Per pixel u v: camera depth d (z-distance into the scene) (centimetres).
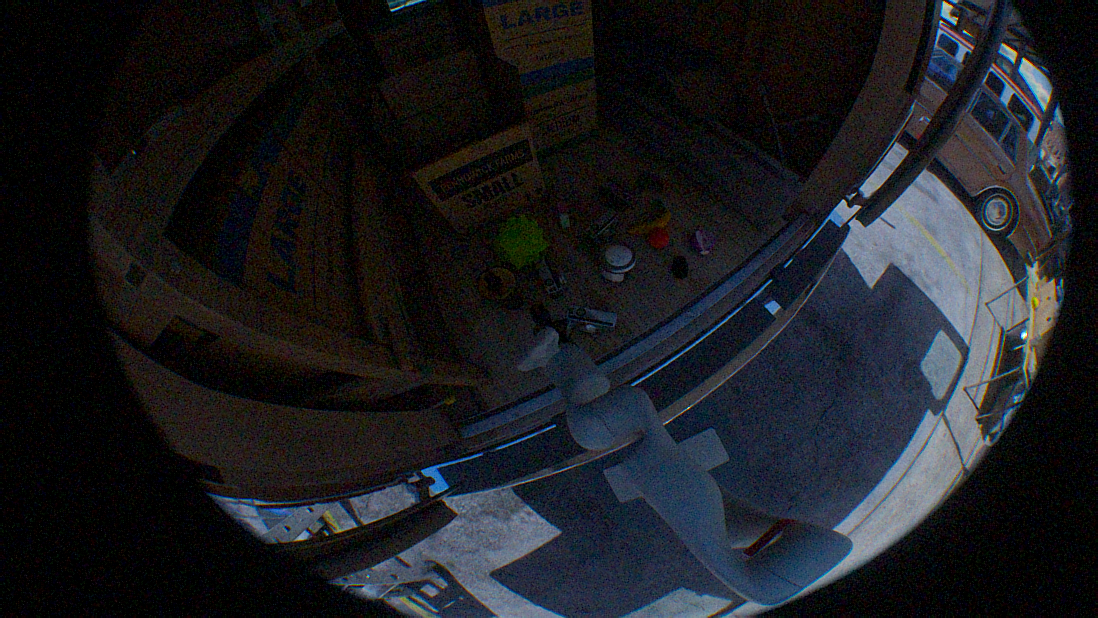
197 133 10.0
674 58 107.5
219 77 31.6
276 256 22.0
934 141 38.5
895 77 35.8
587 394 32.4
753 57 87.0
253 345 12.0
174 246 6.2
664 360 66.8
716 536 8.9
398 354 30.6
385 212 74.1
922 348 71.5
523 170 81.1
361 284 35.6
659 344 63.3
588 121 106.3
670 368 64.4
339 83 69.3
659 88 102.6
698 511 12.2
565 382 33.8
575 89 91.9
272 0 24.6
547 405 55.0
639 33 132.9
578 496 65.3
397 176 108.3
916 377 62.2
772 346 99.2
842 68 60.8
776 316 69.7
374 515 43.9
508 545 44.9
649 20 121.0
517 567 34.3
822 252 80.6
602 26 153.1
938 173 155.5
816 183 74.7
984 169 86.2
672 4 102.9
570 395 30.4
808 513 35.0
